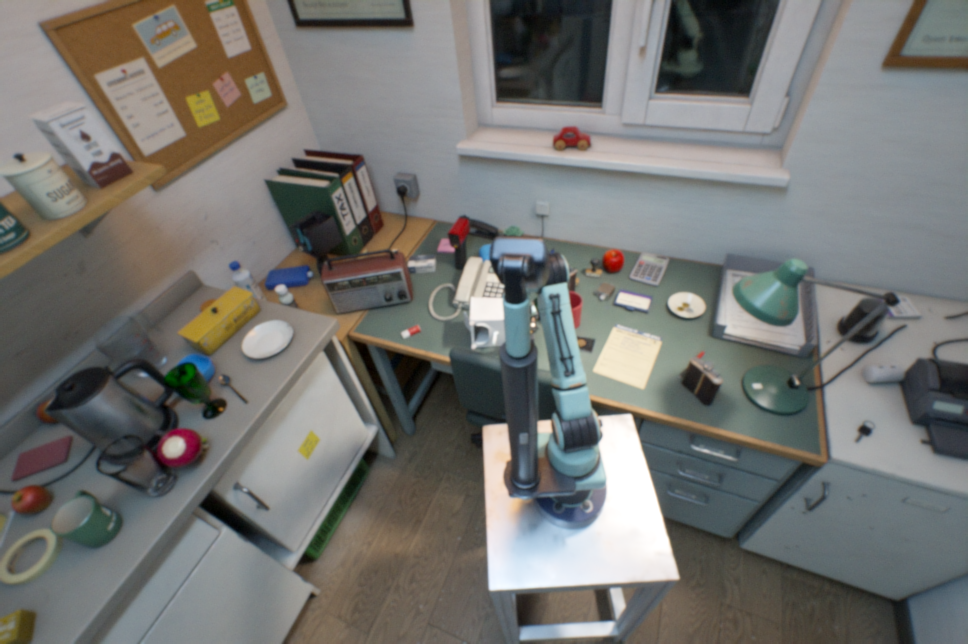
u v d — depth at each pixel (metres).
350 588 1.676
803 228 1.389
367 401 1.689
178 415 1.163
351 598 1.653
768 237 1.450
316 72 1.654
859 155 1.200
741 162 1.332
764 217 1.410
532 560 0.959
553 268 0.776
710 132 1.392
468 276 1.557
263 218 1.723
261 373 1.231
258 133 1.621
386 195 1.958
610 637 1.496
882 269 1.386
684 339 1.366
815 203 1.325
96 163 0.978
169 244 1.413
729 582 1.567
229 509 1.277
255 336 1.317
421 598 1.630
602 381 1.294
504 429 1.176
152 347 1.243
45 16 1.035
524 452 0.761
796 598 1.517
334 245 1.628
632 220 1.592
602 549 0.959
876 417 1.138
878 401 1.166
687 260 1.605
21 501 0.977
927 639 1.313
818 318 1.368
